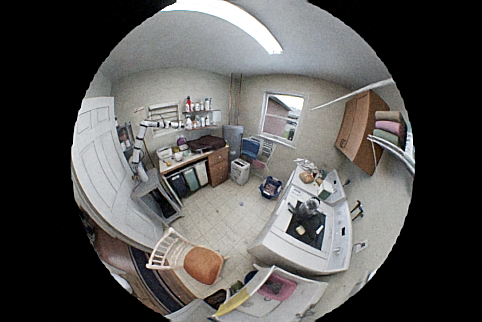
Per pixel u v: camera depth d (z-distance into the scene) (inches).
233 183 80.59
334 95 25.35
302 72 29.03
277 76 42.81
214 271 15.15
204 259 18.40
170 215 39.14
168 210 39.07
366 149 10.22
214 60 29.35
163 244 24.72
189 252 19.31
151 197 35.32
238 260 29.73
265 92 55.70
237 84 65.70
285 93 47.08
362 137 10.71
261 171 88.77
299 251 12.73
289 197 28.47
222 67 39.32
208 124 61.29
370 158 9.22
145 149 35.49
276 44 12.79
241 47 18.86
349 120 19.77
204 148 50.01
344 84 15.26
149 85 20.09
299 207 23.95
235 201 64.19
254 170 94.98
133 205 17.85
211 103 55.31
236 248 35.75
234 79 62.00
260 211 58.14
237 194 70.19
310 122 44.01
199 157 48.86
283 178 73.99
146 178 26.54
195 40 9.55
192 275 11.40
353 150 16.16
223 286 15.16
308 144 50.31
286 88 43.88
